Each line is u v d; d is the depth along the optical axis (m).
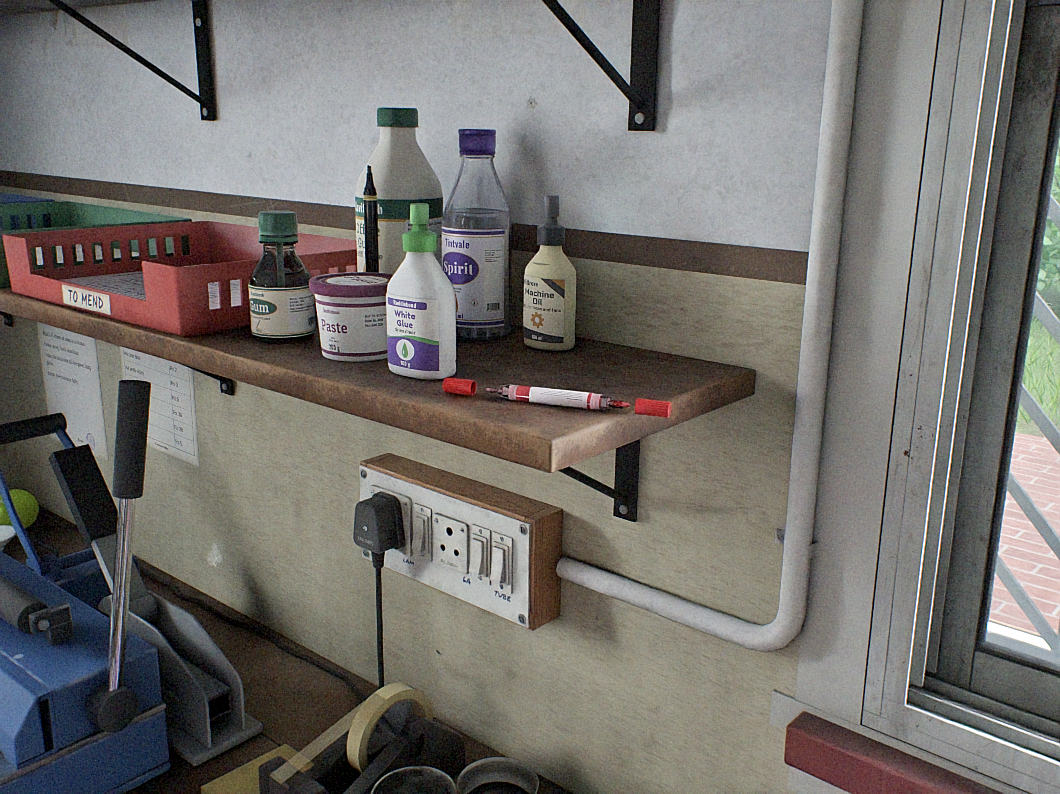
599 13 0.844
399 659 1.191
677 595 0.905
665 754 0.950
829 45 0.705
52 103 1.479
